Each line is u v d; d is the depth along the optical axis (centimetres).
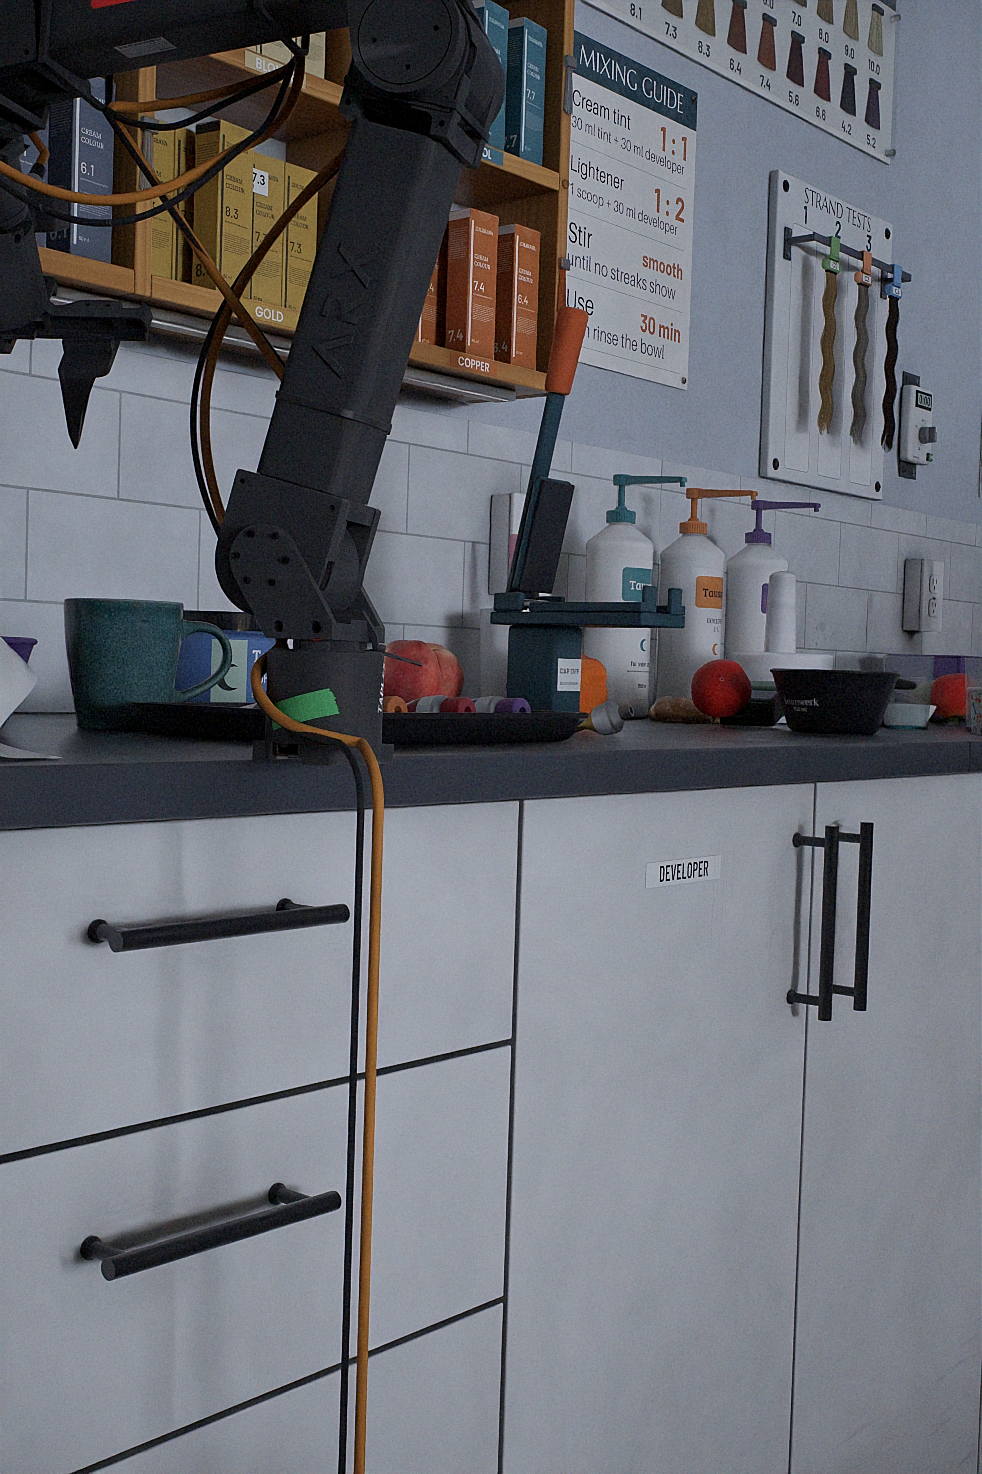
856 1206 152.3
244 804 91.8
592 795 119.1
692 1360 132.4
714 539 242.3
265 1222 91.6
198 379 98.8
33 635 155.6
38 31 93.0
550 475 212.8
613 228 221.0
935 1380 166.8
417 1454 107.8
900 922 156.3
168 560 167.1
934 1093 163.6
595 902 119.7
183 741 110.7
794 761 136.7
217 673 130.6
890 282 274.3
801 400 257.4
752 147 246.7
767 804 137.1
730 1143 135.2
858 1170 152.2
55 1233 85.7
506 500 202.6
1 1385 83.6
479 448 202.2
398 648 170.3
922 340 290.9
